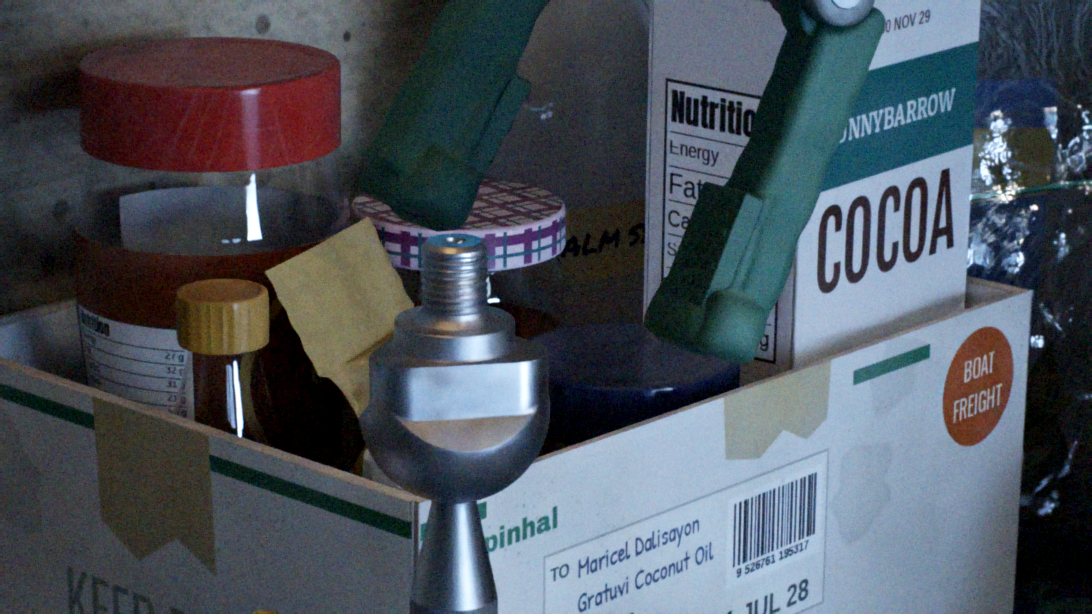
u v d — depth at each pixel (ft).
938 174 3.390
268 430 3.209
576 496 2.920
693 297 2.361
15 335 3.308
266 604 2.930
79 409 3.069
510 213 3.370
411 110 2.231
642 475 2.990
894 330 3.380
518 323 3.491
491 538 2.838
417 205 2.208
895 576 3.368
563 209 3.399
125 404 3.020
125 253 3.147
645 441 2.984
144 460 3.014
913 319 3.408
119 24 3.396
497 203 3.413
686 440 3.033
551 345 3.221
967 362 3.393
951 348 3.363
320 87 3.161
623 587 3.002
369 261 3.154
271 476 2.885
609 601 2.990
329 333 3.066
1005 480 3.505
